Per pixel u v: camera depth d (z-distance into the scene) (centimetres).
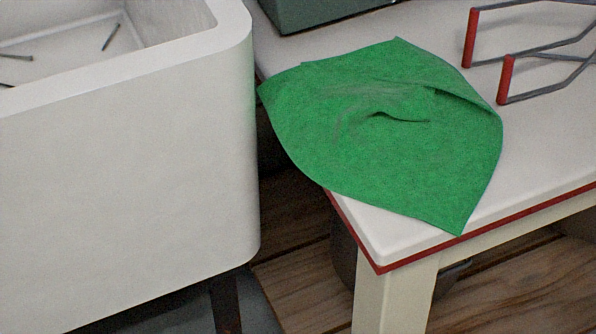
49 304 75.8
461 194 68.1
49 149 62.3
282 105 75.8
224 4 66.4
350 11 81.6
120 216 71.4
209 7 66.3
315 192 149.1
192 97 64.9
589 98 75.8
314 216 145.5
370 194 68.2
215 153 70.9
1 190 63.2
